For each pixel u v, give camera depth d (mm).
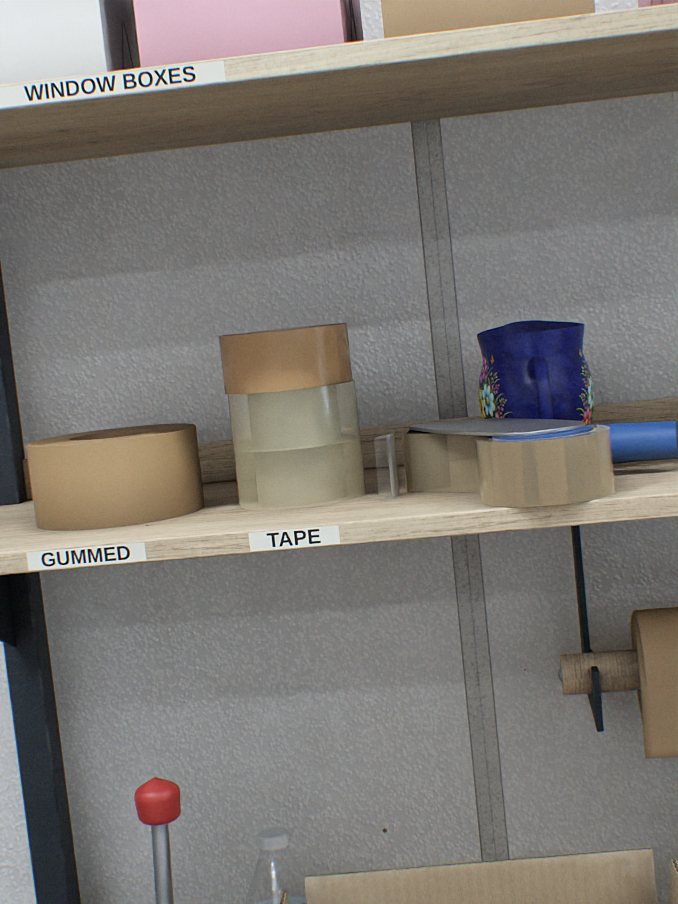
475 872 1098
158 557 1137
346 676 1514
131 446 1217
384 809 1526
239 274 1478
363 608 1505
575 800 1507
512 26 1030
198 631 1523
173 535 1142
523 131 1437
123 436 1251
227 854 1547
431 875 1100
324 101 1202
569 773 1504
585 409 1293
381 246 1462
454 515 1112
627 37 1031
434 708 1510
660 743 1275
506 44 1032
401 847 1529
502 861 1097
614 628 1483
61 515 1230
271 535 1127
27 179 1487
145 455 1222
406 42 1038
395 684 1511
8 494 1453
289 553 1505
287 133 1402
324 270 1470
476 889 1098
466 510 1115
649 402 1412
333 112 1279
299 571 1506
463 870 1098
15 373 1510
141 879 1559
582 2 1075
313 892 1105
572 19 1026
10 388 1458
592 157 1434
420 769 1518
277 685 1522
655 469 1231
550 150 1437
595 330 1452
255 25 1099
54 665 1542
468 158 1445
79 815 1558
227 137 1384
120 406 1504
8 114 1092
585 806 1507
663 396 1453
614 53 1101
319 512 1184
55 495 1230
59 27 1112
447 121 1443
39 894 1497
